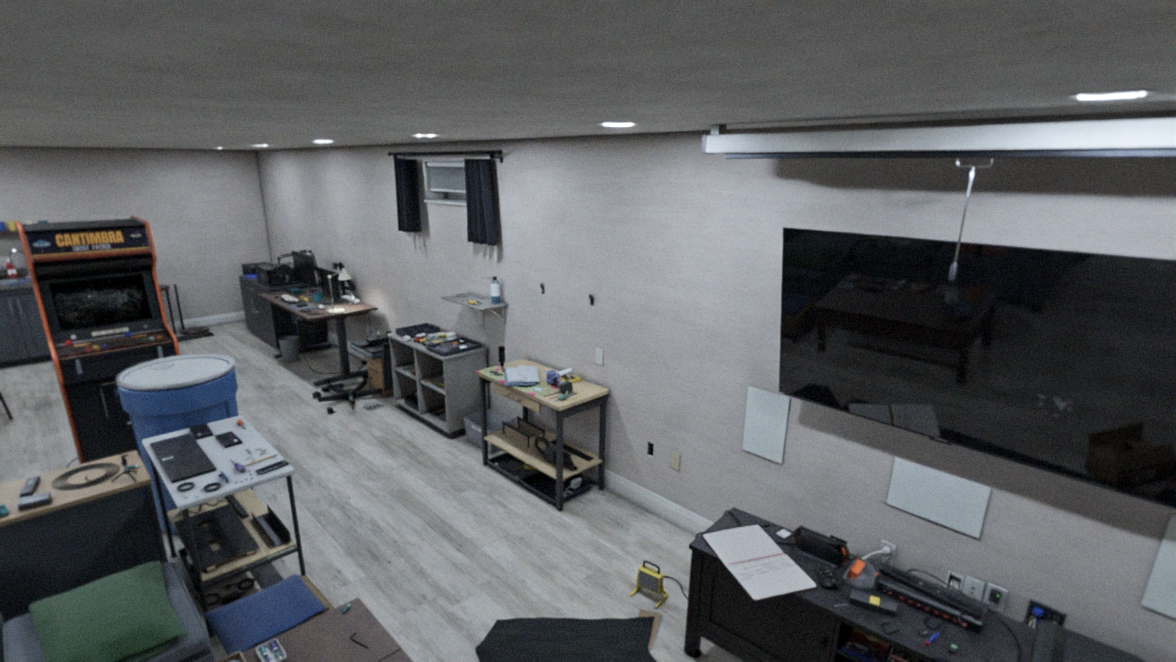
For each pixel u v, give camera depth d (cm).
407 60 102.0
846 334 262.9
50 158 692.7
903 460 270.1
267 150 800.9
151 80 128.0
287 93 151.3
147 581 251.9
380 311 642.2
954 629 217.0
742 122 251.6
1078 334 202.3
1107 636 228.1
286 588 280.8
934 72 113.3
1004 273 211.6
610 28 77.3
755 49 91.2
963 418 239.4
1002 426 229.9
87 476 287.6
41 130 334.9
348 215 653.8
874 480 282.5
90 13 70.4
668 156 331.9
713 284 326.7
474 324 511.0
